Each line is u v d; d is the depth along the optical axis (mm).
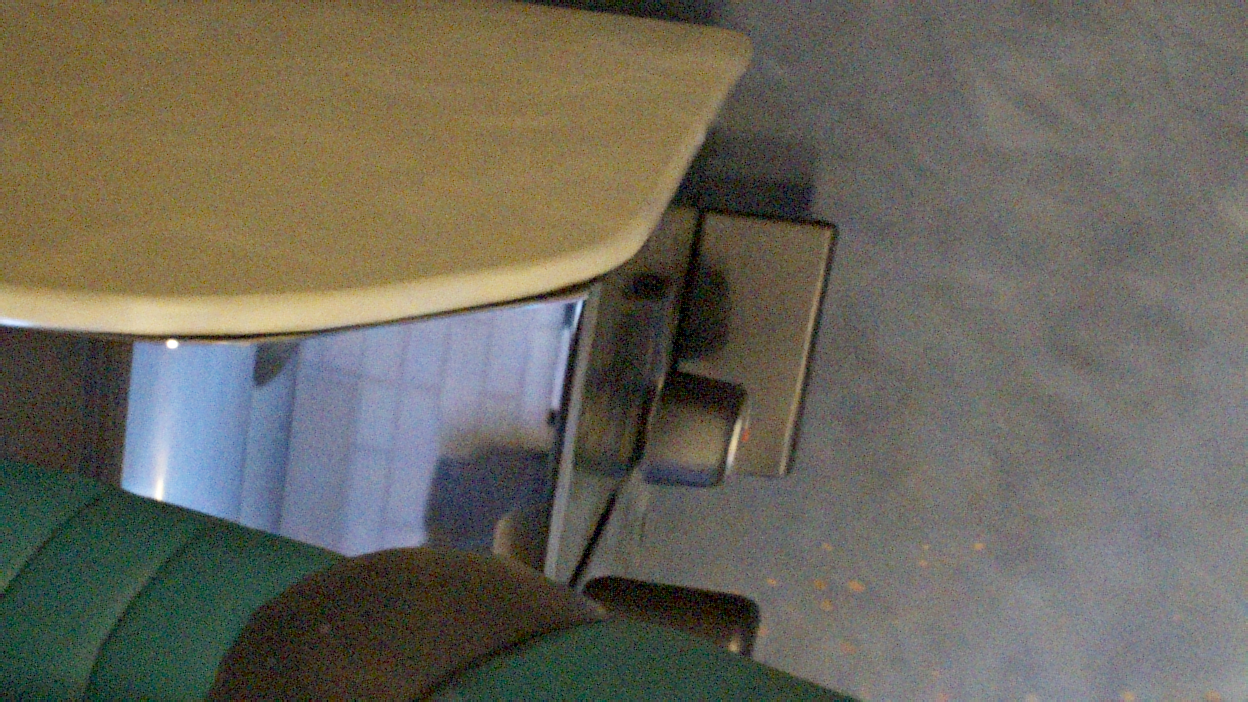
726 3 491
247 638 116
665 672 109
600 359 375
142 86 406
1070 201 499
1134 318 507
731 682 109
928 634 541
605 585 369
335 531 344
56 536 123
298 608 115
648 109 422
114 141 377
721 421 459
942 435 522
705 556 540
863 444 525
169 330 320
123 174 363
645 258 405
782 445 503
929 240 505
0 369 323
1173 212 497
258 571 119
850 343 516
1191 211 496
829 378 520
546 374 353
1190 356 508
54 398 324
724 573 541
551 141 399
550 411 357
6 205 346
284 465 334
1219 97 487
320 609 115
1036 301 508
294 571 119
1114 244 501
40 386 324
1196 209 496
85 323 318
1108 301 506
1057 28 485
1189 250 499
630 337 407
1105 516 525
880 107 496
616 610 365
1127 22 483
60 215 344
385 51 441
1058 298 507
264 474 333
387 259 340
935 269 508
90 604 120
